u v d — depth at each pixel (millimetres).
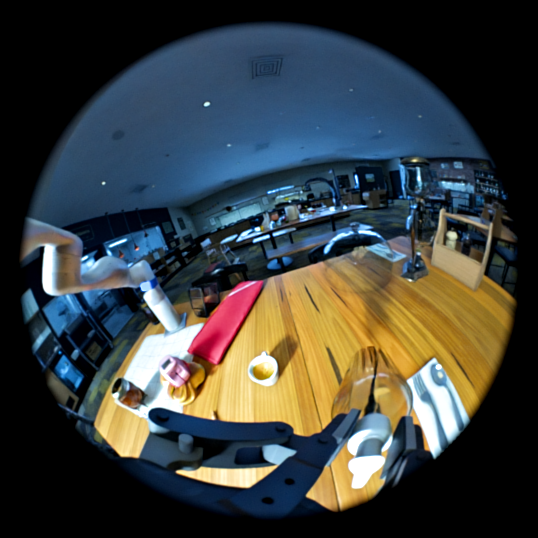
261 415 196
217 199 7455
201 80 515
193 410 212
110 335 1817
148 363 366
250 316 502
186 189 4556
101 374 879
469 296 149
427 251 435
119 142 713
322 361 275
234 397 243
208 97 873
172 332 513
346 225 3841
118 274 247
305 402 202
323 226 4448
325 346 308
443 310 200
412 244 315
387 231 2569
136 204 3111
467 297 154
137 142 994
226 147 2678
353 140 3323
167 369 226
